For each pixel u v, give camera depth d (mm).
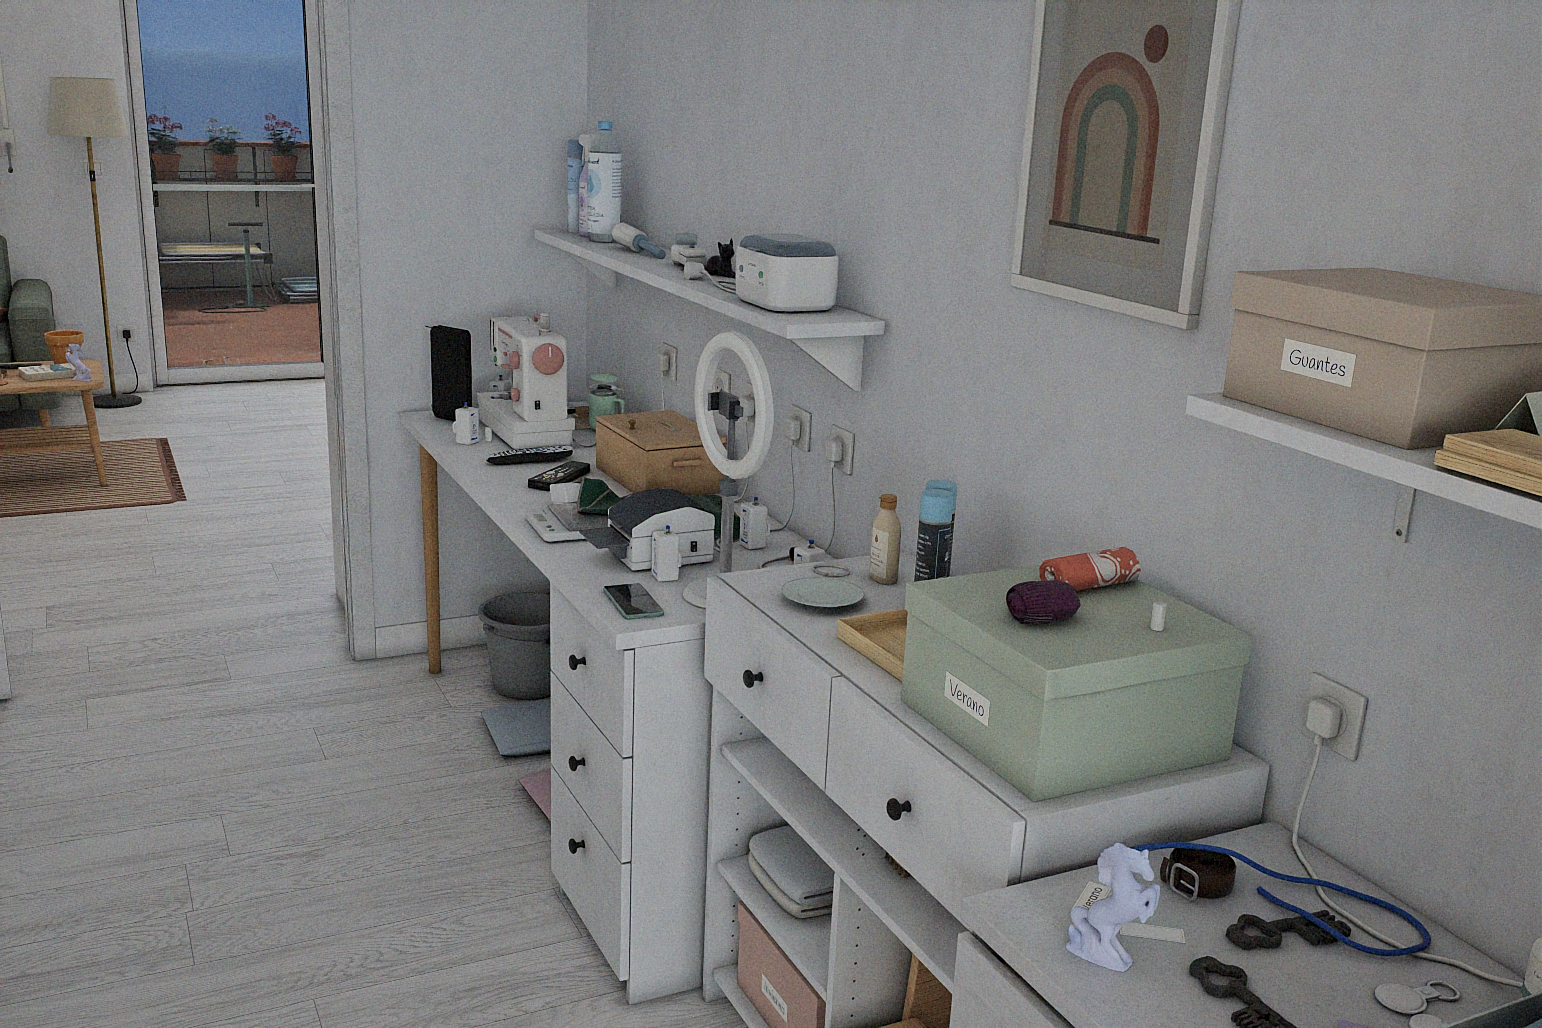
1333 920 1608
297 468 5996
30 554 4853
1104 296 2026
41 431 5738
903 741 1875
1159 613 1780
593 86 3891
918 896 2074
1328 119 1668
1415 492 1605
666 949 2658
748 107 3044
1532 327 1354
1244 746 1889
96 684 3890
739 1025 2613
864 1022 2258
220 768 3465
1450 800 1605
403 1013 2606
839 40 2671
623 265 3207
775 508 3111
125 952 2746
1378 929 1602
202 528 5193
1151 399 1989
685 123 3353
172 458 6048
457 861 3108
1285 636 1805
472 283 3954
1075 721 1697
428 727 3725
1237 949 1552
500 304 4006
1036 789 1701
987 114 2272
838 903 2162
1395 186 1593
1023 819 1671
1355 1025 1416
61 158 6758
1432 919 1642
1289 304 1432
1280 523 1795
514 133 3886
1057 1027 1484
